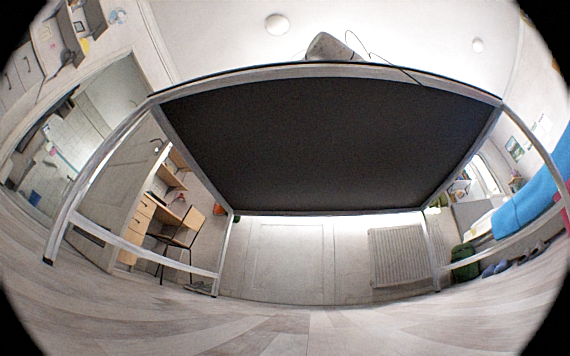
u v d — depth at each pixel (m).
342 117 0.722
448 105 0.543
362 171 1.016
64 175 1.775
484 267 0.778
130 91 2.223
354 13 1.284
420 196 1.202
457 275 0.947
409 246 1.293
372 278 1.269
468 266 0.881
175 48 1.724
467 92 0.427
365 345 0.260
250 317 0.626
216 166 1.085
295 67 0.521
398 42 1.459
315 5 1.278
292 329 0.471
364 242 1.539
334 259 1.496
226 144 0.917
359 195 1.247
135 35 1.150
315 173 1.071
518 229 0.457
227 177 1.179
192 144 0.927
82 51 0.513
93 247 0.633
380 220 1.645
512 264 0.438
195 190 2.318
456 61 1.326
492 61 0.934
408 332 0.272
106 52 0.882
